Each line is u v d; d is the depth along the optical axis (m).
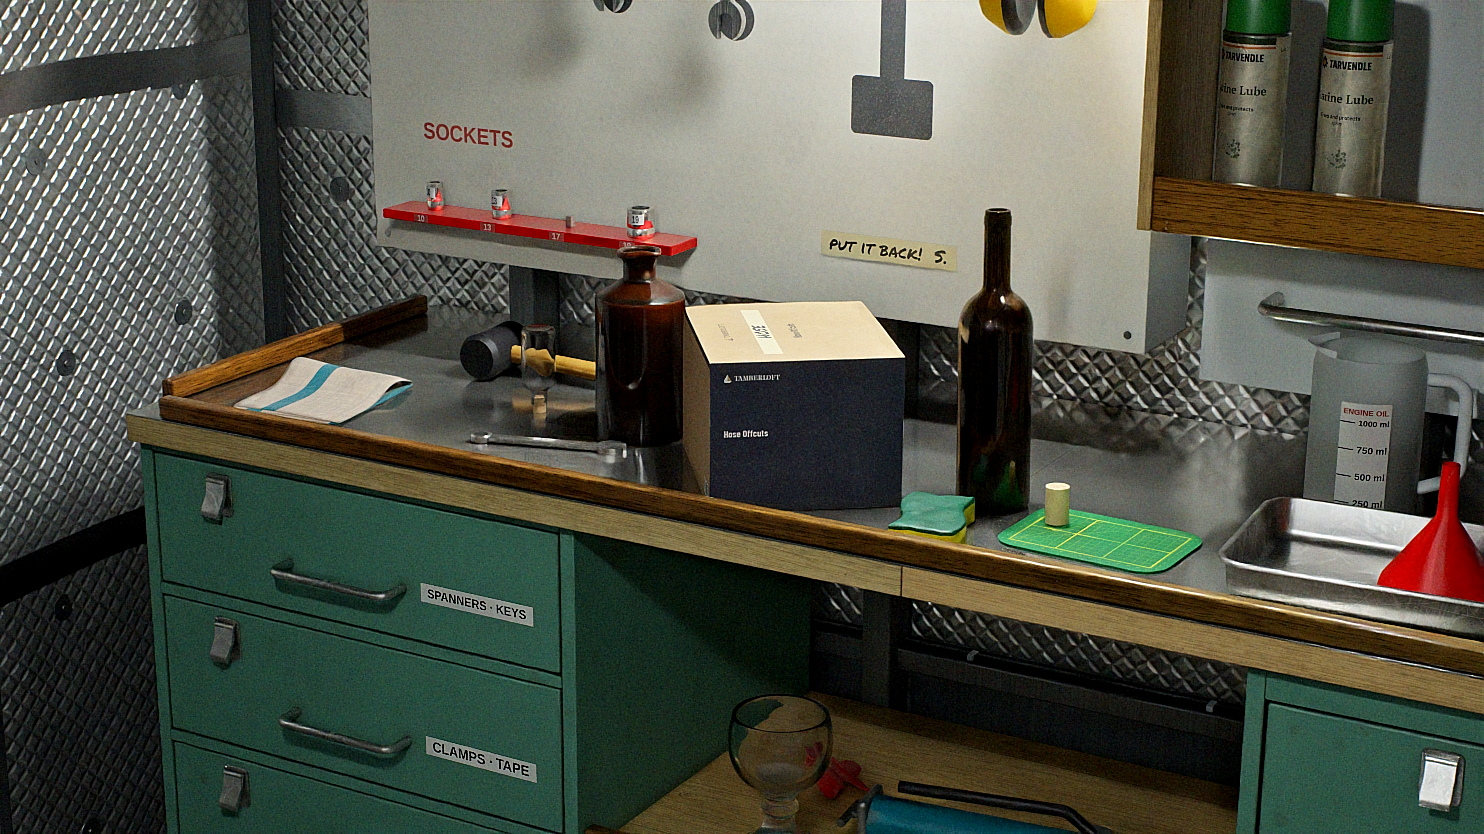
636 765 2.731
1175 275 2.655
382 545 2.677
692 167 2.831
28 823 3.153
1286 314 2.447
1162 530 2.413
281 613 2.781
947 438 2.716
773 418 2.440
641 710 2.722
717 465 2.447
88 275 3.098
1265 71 2.340
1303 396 2.723
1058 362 2.864
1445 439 2.659
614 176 2.889
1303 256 2.496
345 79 3.298
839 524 2.354
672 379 2.672
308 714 2.799
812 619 3.120
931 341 2.946
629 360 2.651
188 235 3.249
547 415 2.795
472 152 2.985
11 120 2.947
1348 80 2.295
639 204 2.881
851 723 2.996
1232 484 2.562
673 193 2.853
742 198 2.807
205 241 3.280
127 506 3.228
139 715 3.306
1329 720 2.163
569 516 2.510
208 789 2.915
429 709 2.703
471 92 2.963
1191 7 2.392
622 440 2.678
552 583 2.570
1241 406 2.763
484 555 2.607
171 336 3.255
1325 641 2.124
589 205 2.917
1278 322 2.528
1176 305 2.673
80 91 3.040
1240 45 2.340
